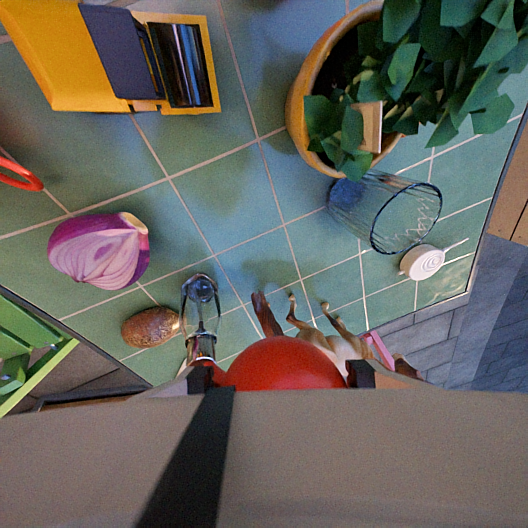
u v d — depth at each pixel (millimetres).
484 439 59
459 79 140
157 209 248
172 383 110
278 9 197
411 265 366
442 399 74
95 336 315
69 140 206
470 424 64
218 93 212
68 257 205
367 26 144
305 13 202
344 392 78
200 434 50
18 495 54
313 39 211
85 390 1339
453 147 300
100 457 59
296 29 205
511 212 1019
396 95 137
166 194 243
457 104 145
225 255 298
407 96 160
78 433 69
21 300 267
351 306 419
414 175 306
